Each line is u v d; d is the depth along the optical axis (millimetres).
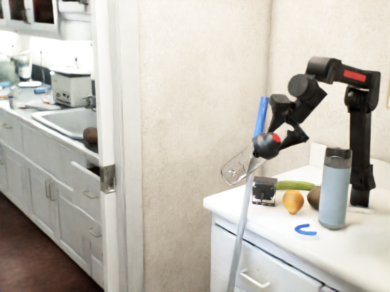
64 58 3876
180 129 1869
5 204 3764
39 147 2871
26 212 3284
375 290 1154
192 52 1822
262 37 2052
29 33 3570
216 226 1663
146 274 1924
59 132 2632
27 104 3187
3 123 3367
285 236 1377
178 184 1927
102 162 1740
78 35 3182
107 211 1795
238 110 2058
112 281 1886
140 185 1781
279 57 2061
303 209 1563
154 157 1816
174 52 1767
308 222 1469
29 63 4100
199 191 2014
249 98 2086
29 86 4061
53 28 3154
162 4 1687
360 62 1761
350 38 1777
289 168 2120
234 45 1956
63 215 2734
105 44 1635
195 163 1963
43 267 2868
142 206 1832
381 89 1713
